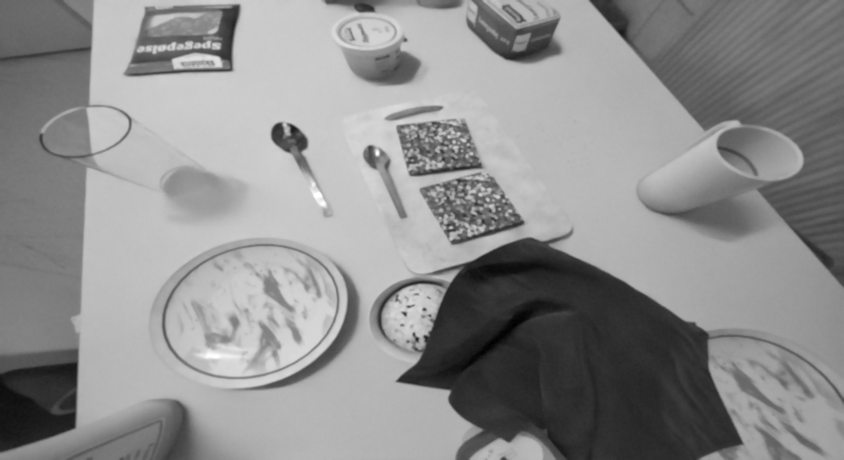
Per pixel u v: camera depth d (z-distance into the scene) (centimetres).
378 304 24.7
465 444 20.5
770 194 87.1
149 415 21.6
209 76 37.9
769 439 24.0
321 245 29.8
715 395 25.0
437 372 24.1
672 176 27.5
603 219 31.5
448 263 28.3
